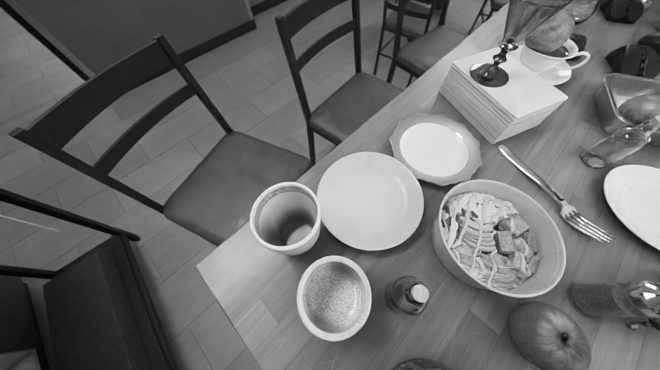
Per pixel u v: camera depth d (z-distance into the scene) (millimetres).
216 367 1094
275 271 319
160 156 1744
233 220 659
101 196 1582
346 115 854
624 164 391
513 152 409
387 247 309
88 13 1685
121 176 1661
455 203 326
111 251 1238
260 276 316
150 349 1014
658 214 340
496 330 278
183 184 734
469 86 420
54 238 1439
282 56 2357
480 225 306
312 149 1037
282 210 322
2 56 2495
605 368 258
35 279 1318
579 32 594
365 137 436
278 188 281
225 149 794
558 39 421
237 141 812
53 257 1379
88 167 513
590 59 537
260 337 281
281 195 295
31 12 1509
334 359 268
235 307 298
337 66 2248
